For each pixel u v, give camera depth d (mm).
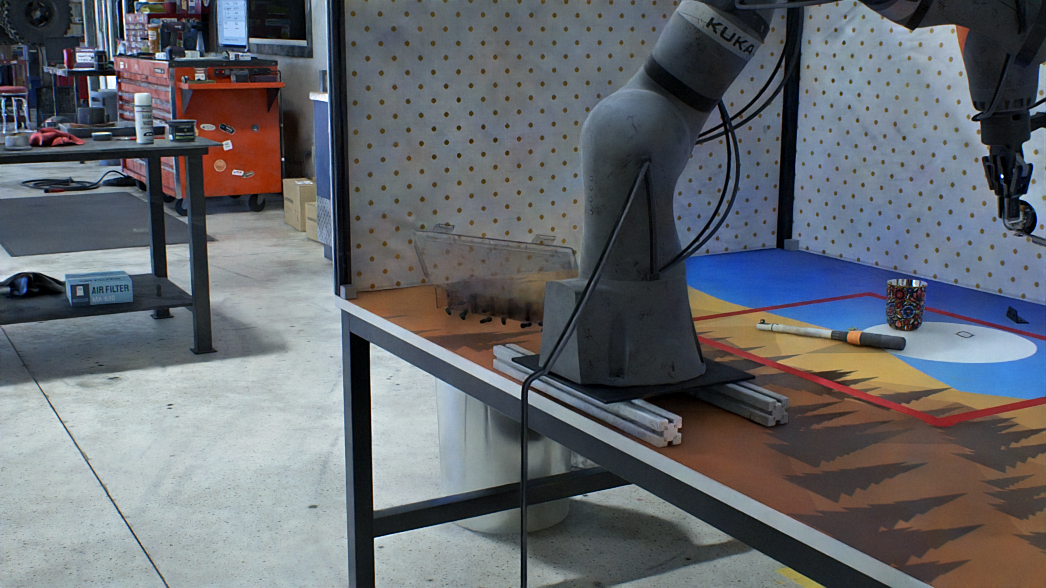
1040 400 2066
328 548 3324
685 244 3310
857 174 3215
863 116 3177
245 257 7416
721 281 3009
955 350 2382
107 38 15302
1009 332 2523
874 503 1620
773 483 1689
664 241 1960
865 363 2288
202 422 4363
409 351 2545
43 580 3127
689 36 1893
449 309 2667
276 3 11870
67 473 3866
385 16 2784
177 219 8805
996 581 1394
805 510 1595
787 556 1600
